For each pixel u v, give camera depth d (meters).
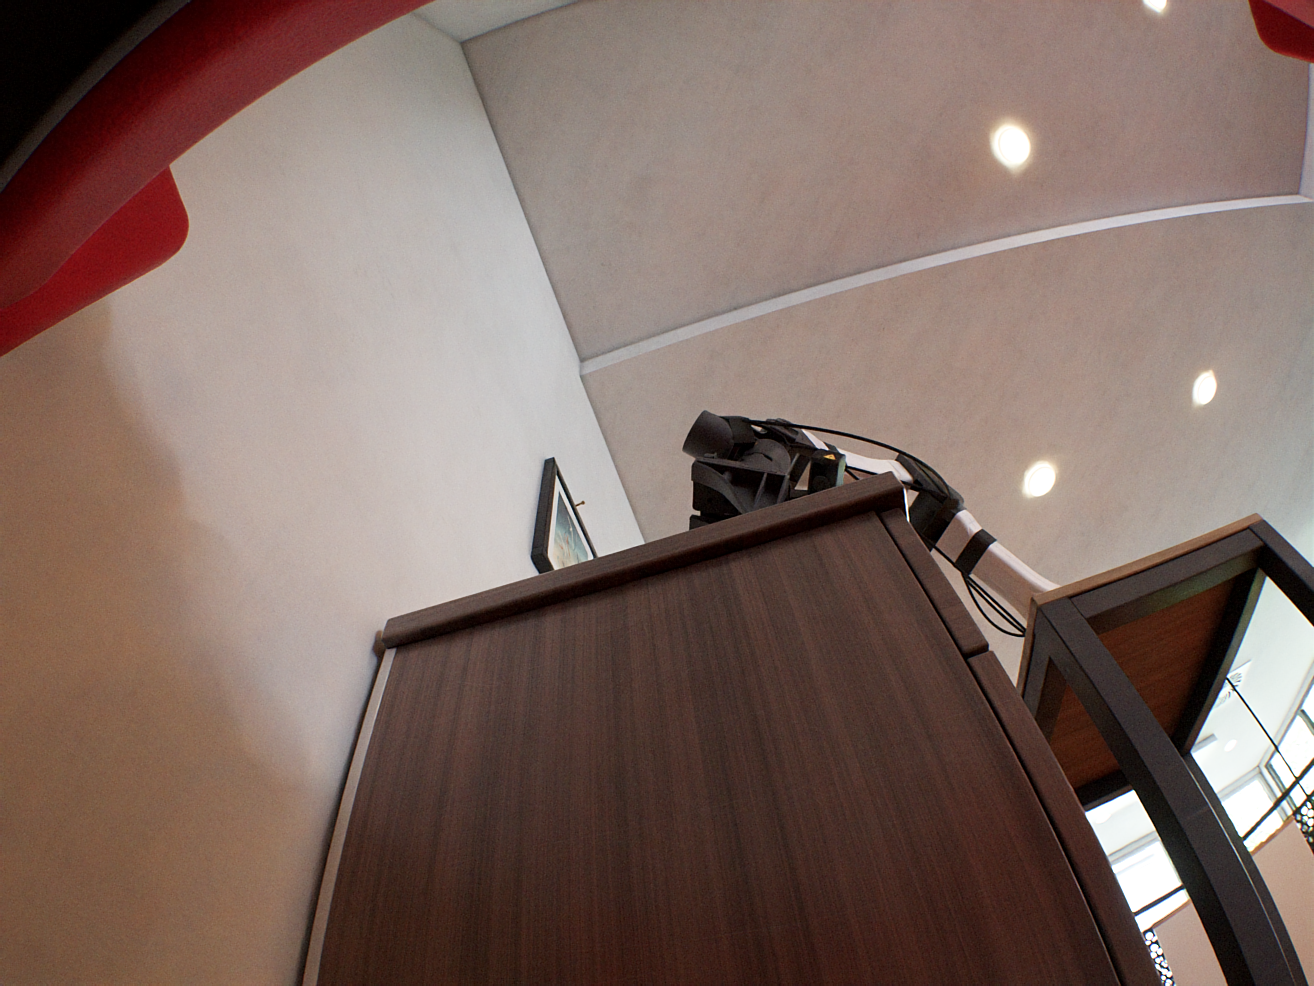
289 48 0.115
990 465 2.566
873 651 0.401
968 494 2.635
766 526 0.521
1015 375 2.348
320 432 0.563
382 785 0.421
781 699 0.394
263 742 0.374
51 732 0.207
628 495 2.509
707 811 0.344
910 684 0.371
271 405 0.491
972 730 0.330
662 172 2.006
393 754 0.445
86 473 0.275
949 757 0.322
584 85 1.817
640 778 0.375
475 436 1.010
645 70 1.804
